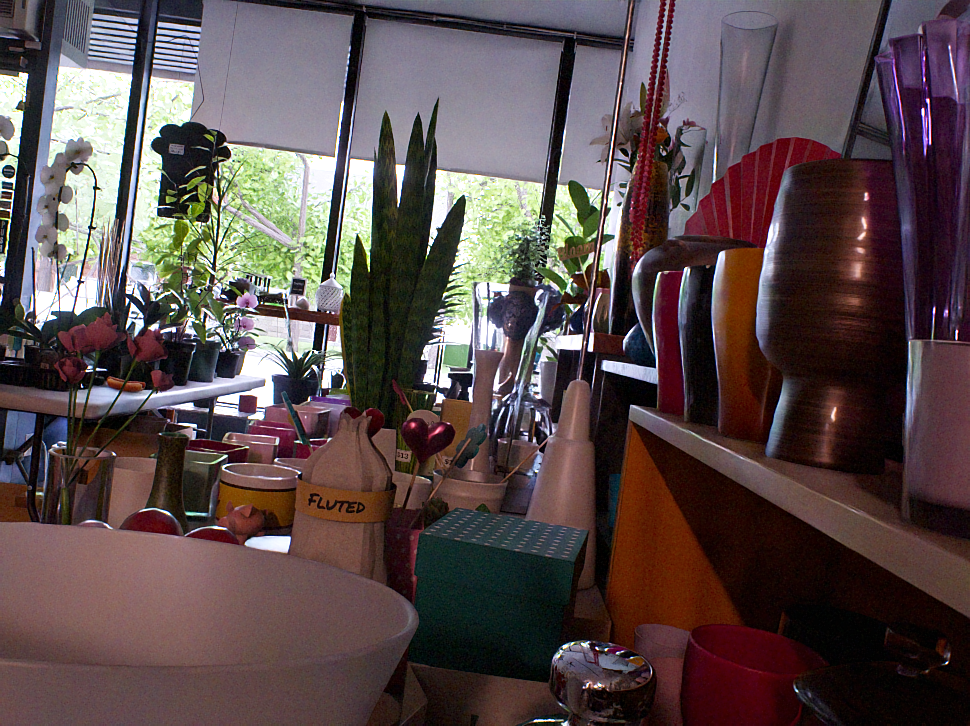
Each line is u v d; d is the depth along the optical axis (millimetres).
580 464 1140
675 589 1153
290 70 5105
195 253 4013
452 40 5082
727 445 714
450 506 1241
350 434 670
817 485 514
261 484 1185
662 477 1149
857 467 621
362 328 1672
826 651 848
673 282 1037
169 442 780
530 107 5085
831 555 1137
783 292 633
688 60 2819
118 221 4672
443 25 5084
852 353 604
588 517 1142
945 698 763
